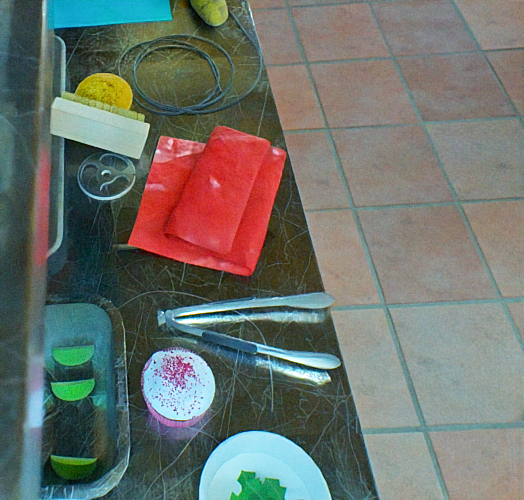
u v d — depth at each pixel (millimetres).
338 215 1793
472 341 1549
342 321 1603
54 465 592
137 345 671
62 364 663
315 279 702
